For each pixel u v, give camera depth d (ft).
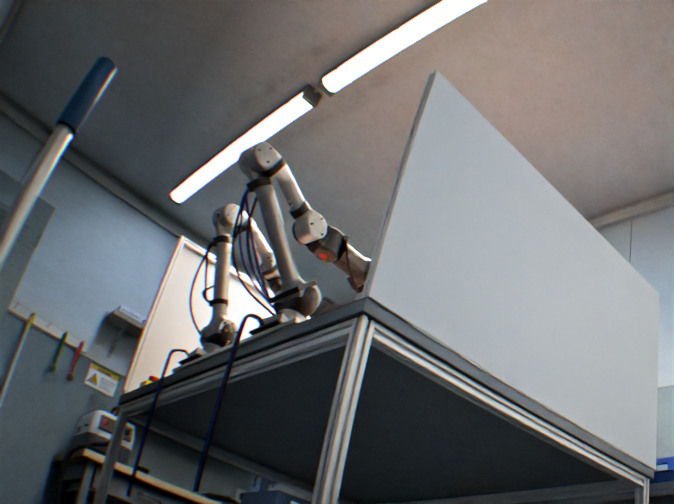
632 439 6.420
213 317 5.468
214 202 11.947
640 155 10.866
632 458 6.371
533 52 9.096
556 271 5.927
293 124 10.215
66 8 7.637
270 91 9.565
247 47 8.779
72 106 1.776
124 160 10.760
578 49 9.048
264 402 5.361
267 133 10.026
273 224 4.743
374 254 4.140
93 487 8.195
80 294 10.150
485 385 4.776
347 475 7.193
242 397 5.301
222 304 5.529
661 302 10.546
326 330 4.092
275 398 5.257
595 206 12.017
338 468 3.495
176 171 11.111
